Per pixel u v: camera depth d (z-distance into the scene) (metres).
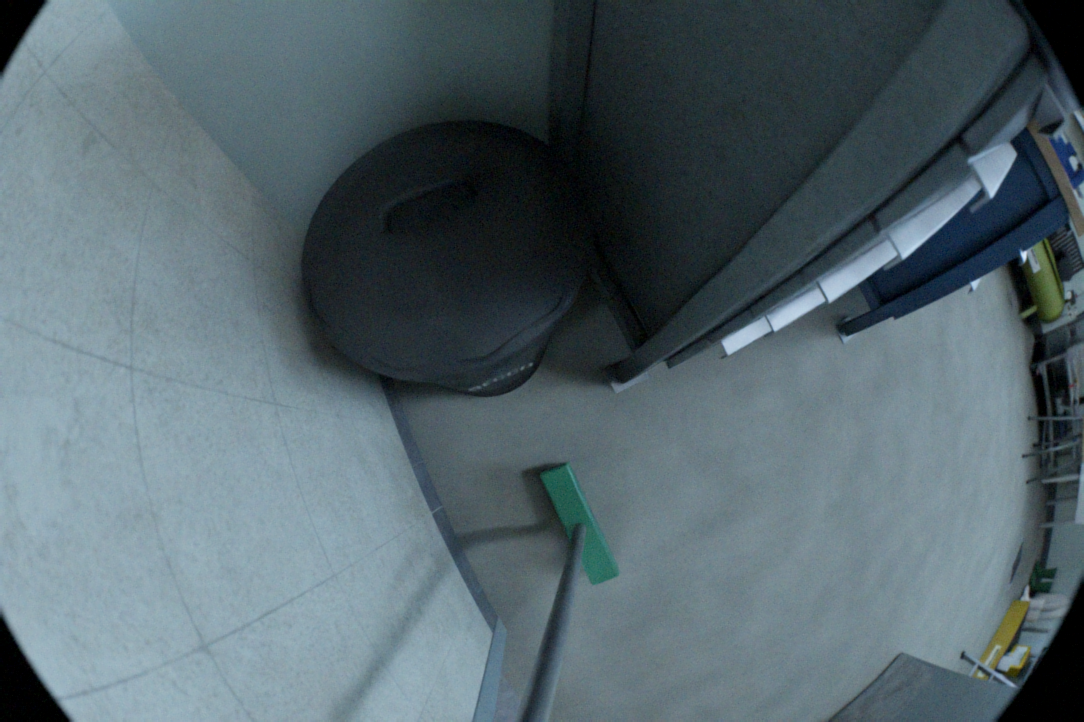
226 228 0.343
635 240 0.591
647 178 0.469
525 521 0.782
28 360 0.059
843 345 0.881
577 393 0.856
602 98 0.463
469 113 0.530
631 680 0.662
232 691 0.104
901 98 0.095
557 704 0.646
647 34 0.302
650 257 0.568
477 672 0.454
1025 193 0.179
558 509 0.720
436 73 0.429
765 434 0.823
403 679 0.288
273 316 0.414
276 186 0.468
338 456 0.449
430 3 0.316
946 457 0.765
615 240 0.667
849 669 0.587
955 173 0.101
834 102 0.166
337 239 0.370
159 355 0.194
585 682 0.665
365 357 0.359
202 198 0.296
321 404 0.464
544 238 0.372
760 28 0.181
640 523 0.777
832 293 0.289
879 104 0.111
